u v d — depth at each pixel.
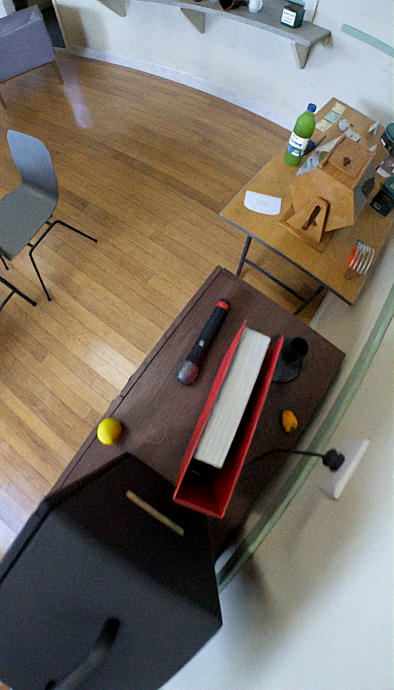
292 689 0.207
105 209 1.814
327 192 0.802
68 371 1.588
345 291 0.978
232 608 0.443
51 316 1.651
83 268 1.719
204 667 0.353
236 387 0.431
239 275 1.676
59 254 1.737
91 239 1.693
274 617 0.337
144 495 0.488
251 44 1.522
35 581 0.246
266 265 1.756
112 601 0.247
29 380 1.569
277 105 1.904
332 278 0.987
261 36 1.428
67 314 1.656
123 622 0.242
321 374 0.751
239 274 1.658
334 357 0.762
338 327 1.097
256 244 1.785
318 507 0.463
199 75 1.999
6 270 1.708
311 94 1.656
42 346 1.612
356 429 0.522
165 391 0.731
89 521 0.292
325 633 0.244
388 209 1.010
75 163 1.905
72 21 1.878
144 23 1.690
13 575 0.246
